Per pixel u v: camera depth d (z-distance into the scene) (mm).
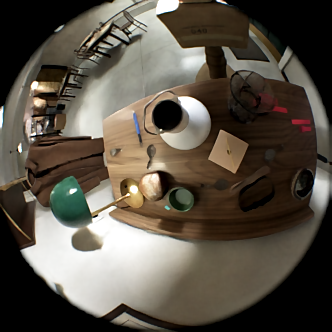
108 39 1668
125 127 425
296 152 156
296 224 107
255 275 80
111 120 459
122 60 1533
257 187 246
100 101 1950
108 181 1346
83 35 1305
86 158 819
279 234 152
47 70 1759
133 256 256
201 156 315
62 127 3452
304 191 122
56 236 251
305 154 129
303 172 131
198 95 284
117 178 497
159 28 1022
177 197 363
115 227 419
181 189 351
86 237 318
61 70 2717
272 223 192
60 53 1458
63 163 600
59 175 565
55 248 176
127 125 419
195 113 215
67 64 2661
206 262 200
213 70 631
